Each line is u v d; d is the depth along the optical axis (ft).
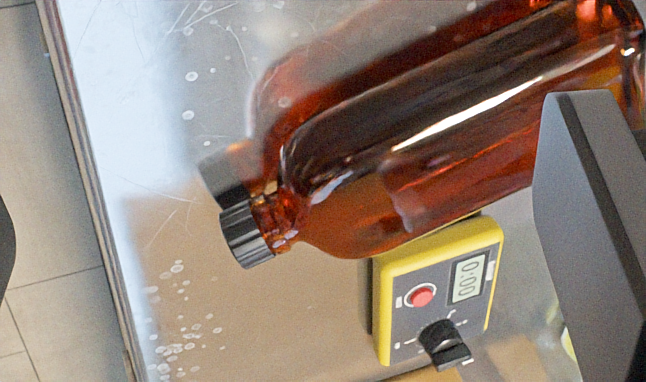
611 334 0.271
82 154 1.383
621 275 0.256
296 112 1.295
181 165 1.284
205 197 1.352
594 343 0.291
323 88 1.281
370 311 1.779
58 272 5.510
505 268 1.862
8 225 0.366
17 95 4.458
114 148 1.212
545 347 2.229
